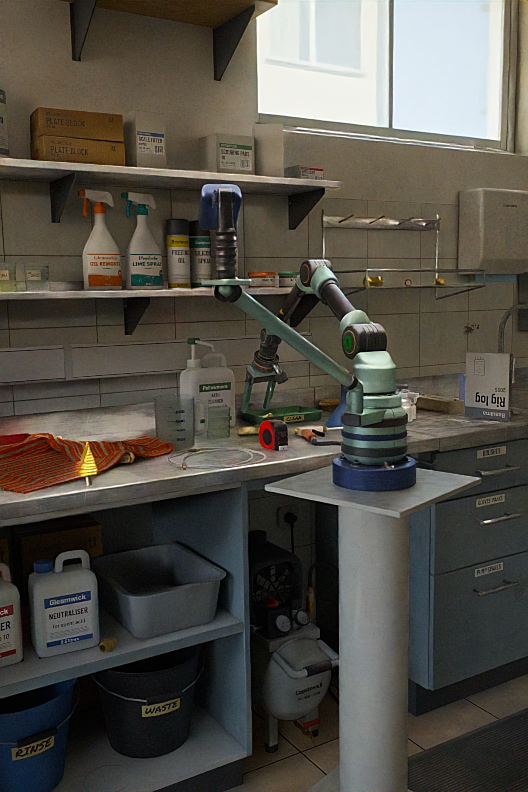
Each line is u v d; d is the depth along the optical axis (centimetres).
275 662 215.5
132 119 212.2
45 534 210.4
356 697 167.2
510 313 299.4
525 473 242.4
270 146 232.3
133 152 213.6
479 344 310.2
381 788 168.6
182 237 223.5
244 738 202.0
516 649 249.5
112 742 201.9
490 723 234.9
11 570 221.9
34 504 161.5
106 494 169.4
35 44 211.5
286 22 263.2
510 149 321.6
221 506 201.8
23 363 215.2
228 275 123.8
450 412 262.8
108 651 182.5
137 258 217.2
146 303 219.2
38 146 200.8
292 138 256.1
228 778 205.5
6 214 211.8
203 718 216.9
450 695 246.1
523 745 223.1
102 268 212.2
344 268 272.0
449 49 301.1
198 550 216.0
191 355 241.4
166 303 238.8
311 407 269.4
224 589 204.4
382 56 285.2
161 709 195.7
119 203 227.8
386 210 278.7
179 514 224.9
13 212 212.7
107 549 236.3
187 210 239.0
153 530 242.9
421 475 171.3
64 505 164.8
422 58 294.8
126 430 235.0
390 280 283.2
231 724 207.8
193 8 220.7
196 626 195.5
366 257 276.4
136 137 211.7
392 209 280.0
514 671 260.9
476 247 289.4
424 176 286.7
